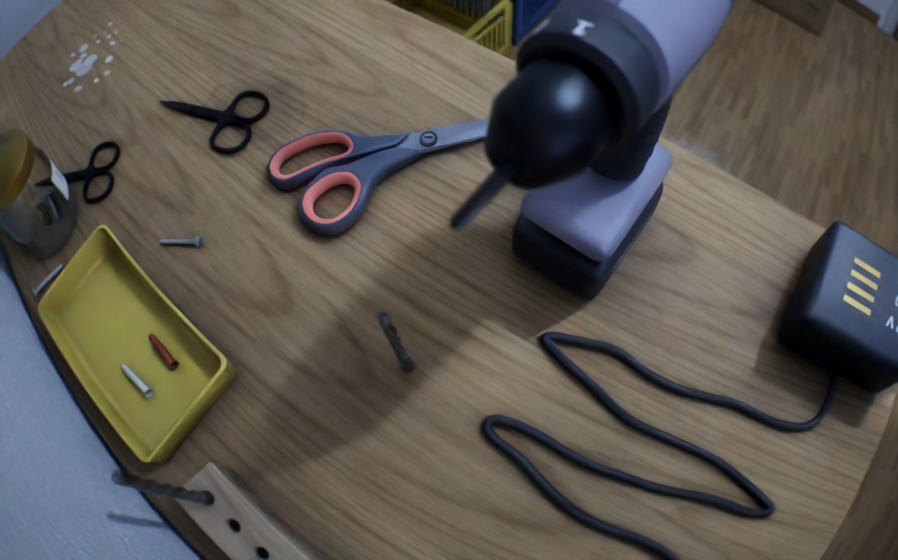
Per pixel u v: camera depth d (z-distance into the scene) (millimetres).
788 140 1523
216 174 392
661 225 360
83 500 166
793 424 258
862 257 284
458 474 264
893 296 263
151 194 381
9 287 315
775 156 1488
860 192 1390
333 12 502
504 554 231
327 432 279
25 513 100
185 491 197
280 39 482
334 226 352
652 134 278
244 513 217
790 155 1488
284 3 515
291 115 426
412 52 465
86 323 306
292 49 473
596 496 252
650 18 185
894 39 1850
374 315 326
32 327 309
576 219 292
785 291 322
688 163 390
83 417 272
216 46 482
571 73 177
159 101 441
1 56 826
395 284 339
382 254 352
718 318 315
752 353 298
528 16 1756
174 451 256
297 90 442
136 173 393
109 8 542
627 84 176
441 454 272
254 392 292
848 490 219
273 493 251
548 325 321
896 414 934
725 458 257
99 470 221
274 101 436
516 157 173
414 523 245
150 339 299
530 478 262
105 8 543
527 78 179
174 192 382
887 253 283
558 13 196
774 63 1729
